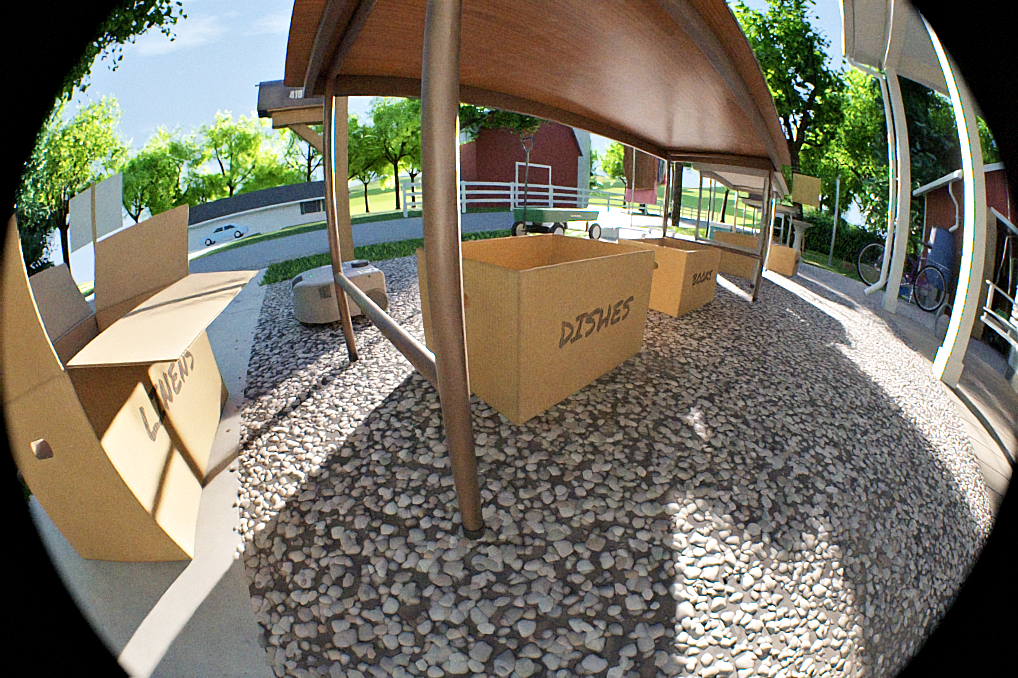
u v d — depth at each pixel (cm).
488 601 25.2
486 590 26.5
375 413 55.2
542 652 19.5
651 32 35.0
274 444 43.9
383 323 35.9
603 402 59.4
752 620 17.3
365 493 37.9
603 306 59.8
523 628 22.2
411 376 68.0
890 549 13.5
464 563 29.6
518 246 84.3
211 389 46.1
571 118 95.6
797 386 59.0
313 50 30.7
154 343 17.2
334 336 87.6
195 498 26.8
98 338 12.8
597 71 57.2
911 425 32.9
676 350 79.7
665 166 333.0
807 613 14.3
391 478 41.1
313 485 37.5
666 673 15.0
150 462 18.9
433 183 17.7
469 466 27.5
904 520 15.5
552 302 49.0
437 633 21.1
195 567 17.9
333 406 56.1
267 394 57.4
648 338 87.1
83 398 8.9
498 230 370.1
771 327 95.9
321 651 15.9
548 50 48.4
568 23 36.7
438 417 55.2
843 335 88.5
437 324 21.6
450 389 23.7
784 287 161.8
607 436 50.3
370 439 48.5
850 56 81.6
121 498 11.6
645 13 29.4
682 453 45.0
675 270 99.0
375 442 48.0
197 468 31.1
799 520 27.4
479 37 42.6
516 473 43.3
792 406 52.2
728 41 29.7
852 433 39.4
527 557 30.6
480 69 58.8
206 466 34.4
